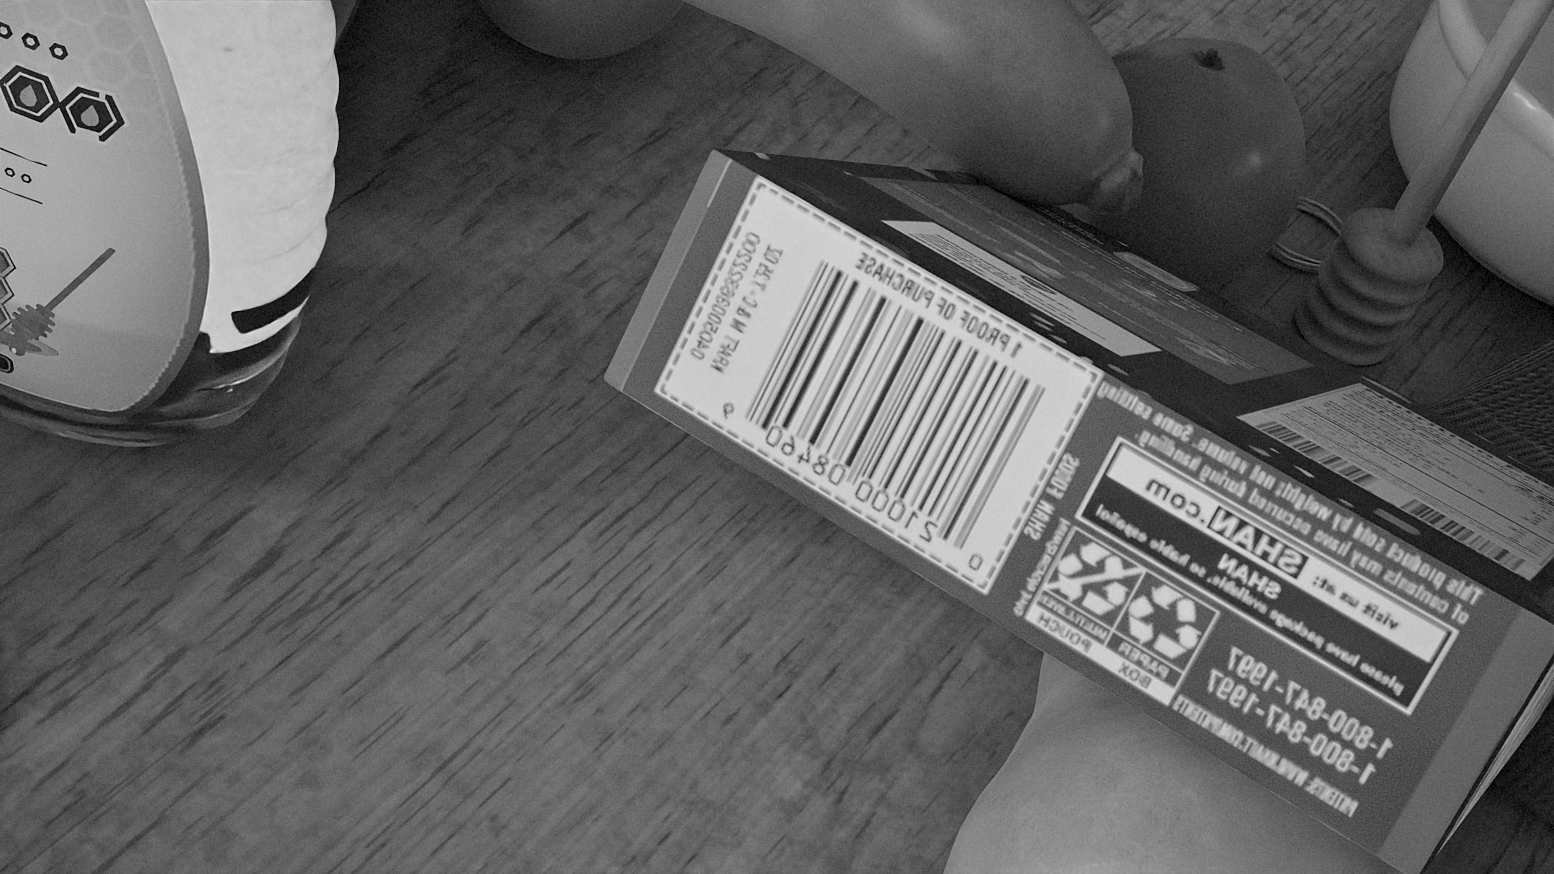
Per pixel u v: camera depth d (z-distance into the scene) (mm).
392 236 468
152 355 389
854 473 352
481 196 482
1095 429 338
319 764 385
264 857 372
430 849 380
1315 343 515
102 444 416
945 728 423
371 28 507
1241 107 480
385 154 483
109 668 387
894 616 437
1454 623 322
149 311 382
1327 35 598
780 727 413
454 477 432
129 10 348
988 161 445
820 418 353
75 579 397
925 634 436
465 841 383
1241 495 331
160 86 355
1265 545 331
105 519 406
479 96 502
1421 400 515
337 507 420
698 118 516
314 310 450
